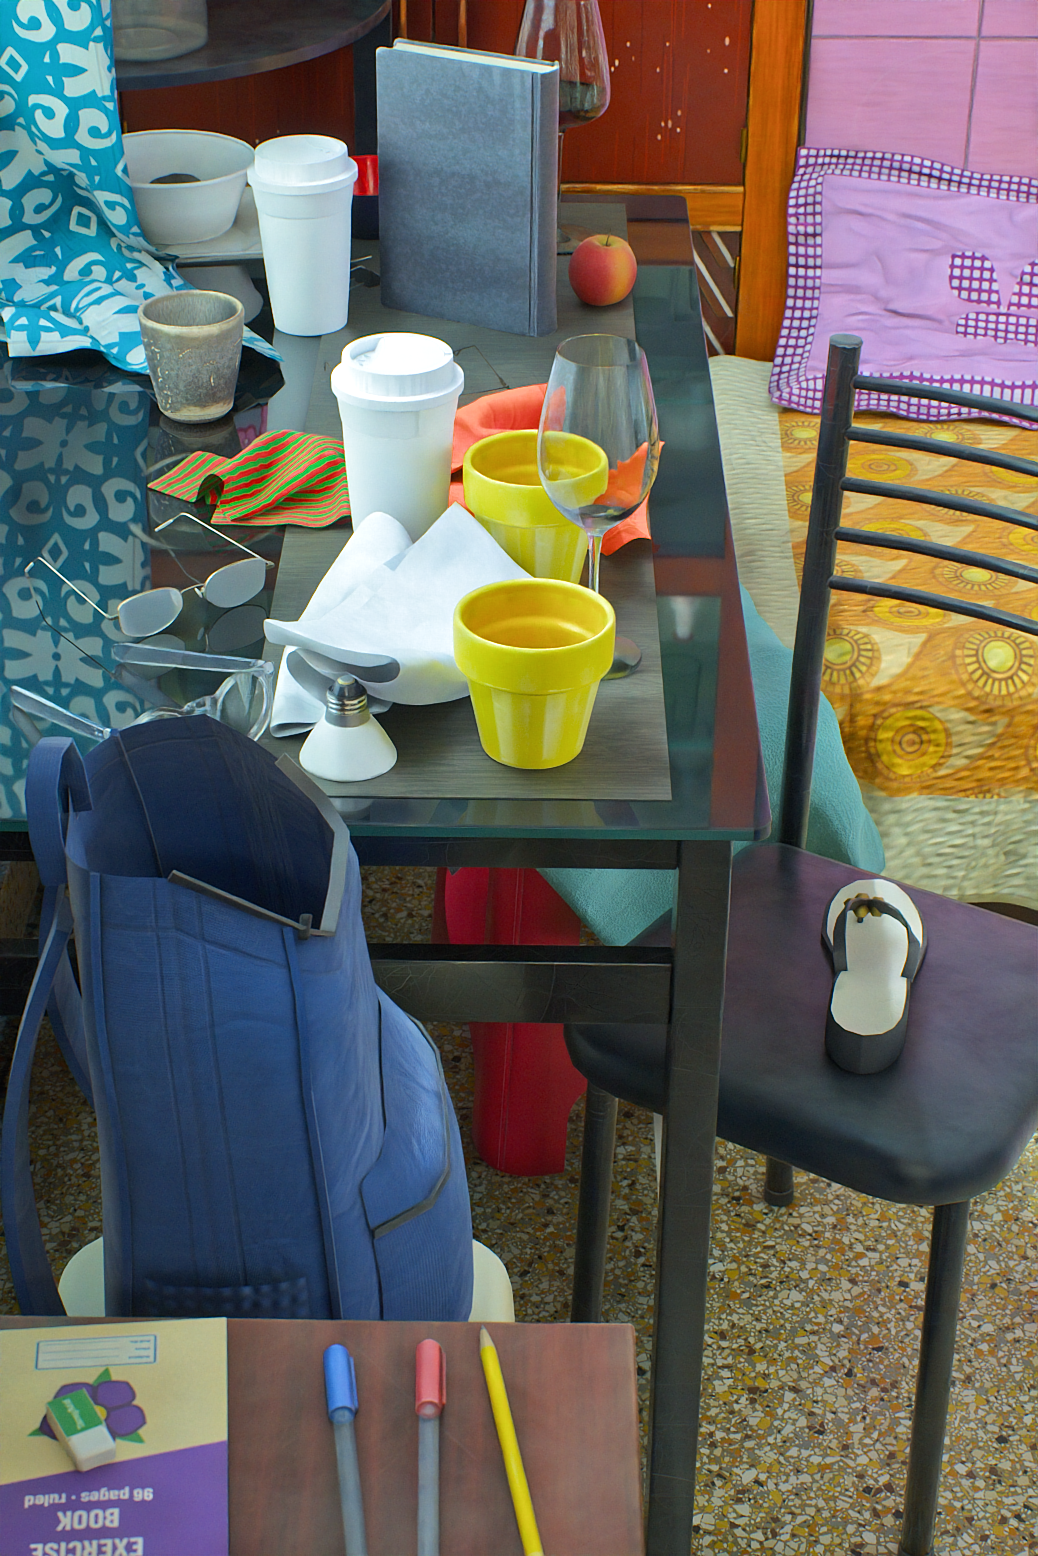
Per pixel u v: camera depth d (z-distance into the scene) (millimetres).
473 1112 2611
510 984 1800
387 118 2359
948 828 2780
